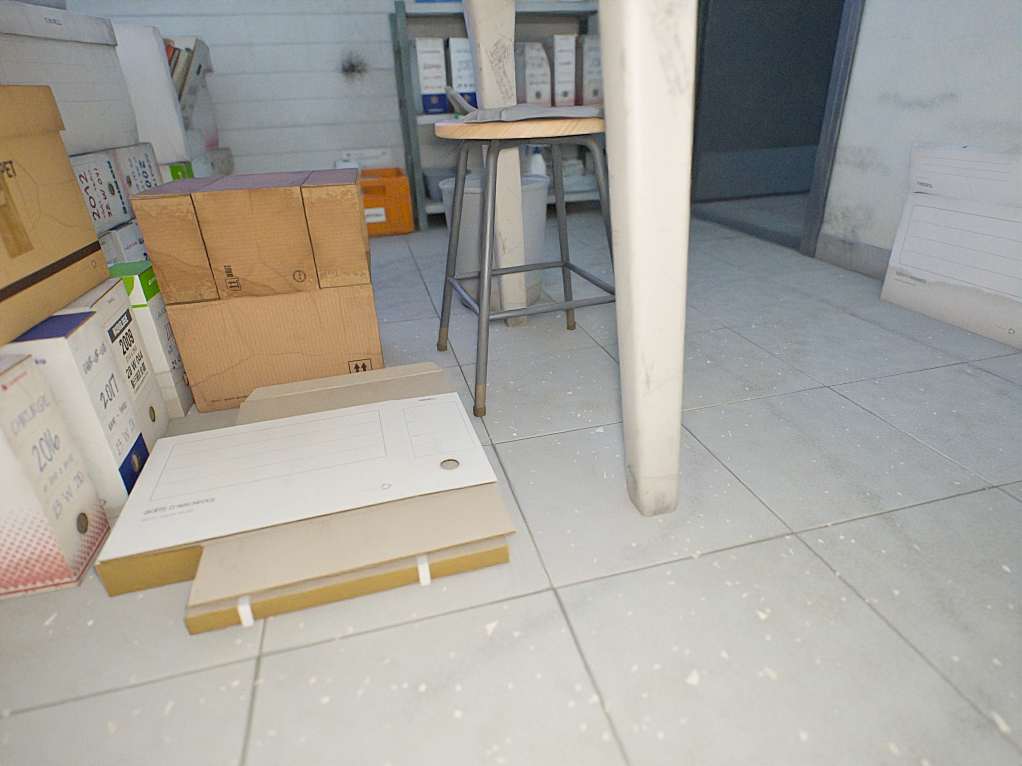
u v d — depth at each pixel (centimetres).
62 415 66.3
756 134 258.3
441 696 51.7
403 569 61.0
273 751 47.9
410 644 56.8
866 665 52.7
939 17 129.5
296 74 235.5
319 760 47.1
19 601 63.8
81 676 55.0
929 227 125.2
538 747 47.3
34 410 61.5
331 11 229.6
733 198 268.6
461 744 47.8
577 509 74.2
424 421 84.8
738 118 253.1
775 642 55.3
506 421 94.9
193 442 81.8
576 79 234.4
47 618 61.5
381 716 50.2
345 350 103.8
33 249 69.6
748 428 90.0
